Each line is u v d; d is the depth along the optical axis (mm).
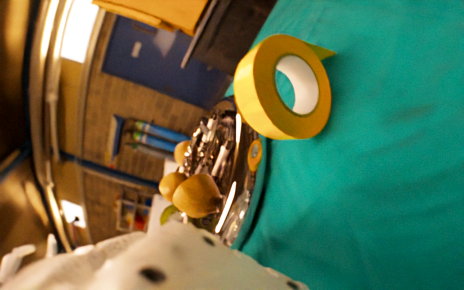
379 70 87
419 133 59
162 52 2935
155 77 3166
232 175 166
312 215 108
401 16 69
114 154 3565
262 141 174
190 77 3313
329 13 143
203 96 3581
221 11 467
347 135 102
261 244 141
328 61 133
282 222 130
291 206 128
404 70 70
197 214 178
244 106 109
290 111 104
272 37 98
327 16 145
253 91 95
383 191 71
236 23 539
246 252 155
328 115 120
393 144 72
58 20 1698
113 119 3267
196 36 467
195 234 60
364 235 71
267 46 97
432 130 52
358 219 78
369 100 91
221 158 206
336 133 110
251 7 513
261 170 162
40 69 2077
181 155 316
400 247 52
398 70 74
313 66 113
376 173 77
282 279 61
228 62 566
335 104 117
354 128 98
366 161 85
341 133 107
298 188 128
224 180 223
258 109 98
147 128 3422
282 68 126
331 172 105
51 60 2022
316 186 113
